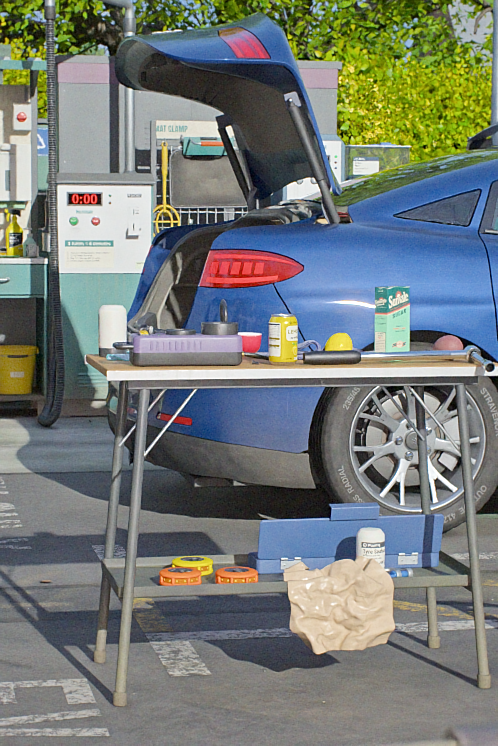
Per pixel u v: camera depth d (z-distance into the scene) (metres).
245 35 6.280
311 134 6.259
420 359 4.104
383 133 14.502
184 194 10.224
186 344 3.982
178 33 6.372
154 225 10.232
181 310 7.565
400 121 14.736
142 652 4.489
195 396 6.072
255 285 6.040
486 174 6.339
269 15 18.523
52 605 5.032
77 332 9.793
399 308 4.164
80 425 9.460
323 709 3.974
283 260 6.030
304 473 6.062
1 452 8.347
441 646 4.571
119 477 4.336
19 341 10.286
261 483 6.101
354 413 6.045
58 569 5.551
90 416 9.903
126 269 9.818
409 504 6.143
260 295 5.992
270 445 6.029
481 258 6.136
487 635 4.696
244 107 7.223
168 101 10.544
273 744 3.706
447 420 6.202
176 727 3.827
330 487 6.082
